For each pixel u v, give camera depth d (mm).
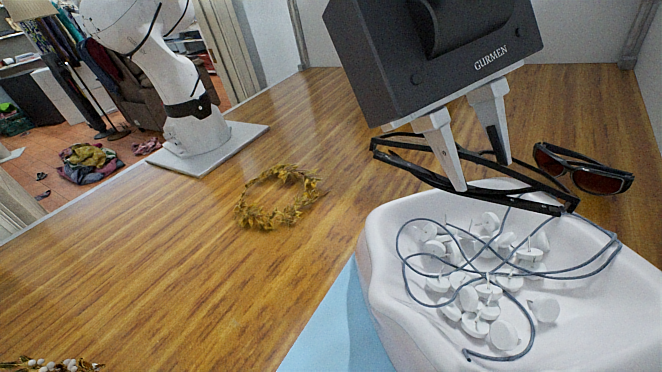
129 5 590
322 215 537
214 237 544
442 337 264
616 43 789
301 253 474
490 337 304
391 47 162
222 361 360
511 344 283
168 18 663
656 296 279
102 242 594
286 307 402
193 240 548
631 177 414
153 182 756
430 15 152
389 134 267
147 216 638
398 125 183
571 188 478
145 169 824
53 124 4597
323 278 429
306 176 617
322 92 1057
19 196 1059
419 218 420
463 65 176
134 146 3080
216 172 736
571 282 338
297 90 1127
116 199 721
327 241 484
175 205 652
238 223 563
